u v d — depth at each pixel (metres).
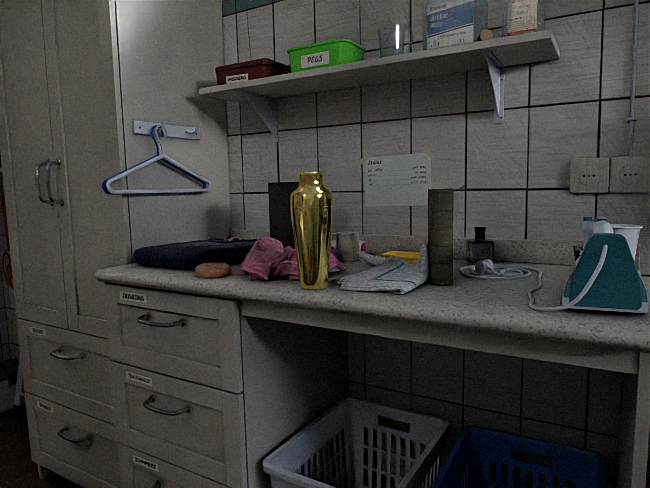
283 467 1.181
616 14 1.079
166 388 1.202
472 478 1.270
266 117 1.549
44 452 1.738
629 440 0.795
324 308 0.909
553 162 1.180
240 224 1.717
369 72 1.243
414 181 1.366
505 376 1.297
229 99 1.575
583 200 1.156
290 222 1.367
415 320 0.818
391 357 1.468
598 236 0.712
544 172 1.192
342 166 1.481
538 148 1.193
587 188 1.138
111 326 1.290
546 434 1.259
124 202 1.348
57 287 1.560
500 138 1.237
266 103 1.546
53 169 1.498
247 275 1.140
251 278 1.085
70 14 1.383
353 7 1.404
